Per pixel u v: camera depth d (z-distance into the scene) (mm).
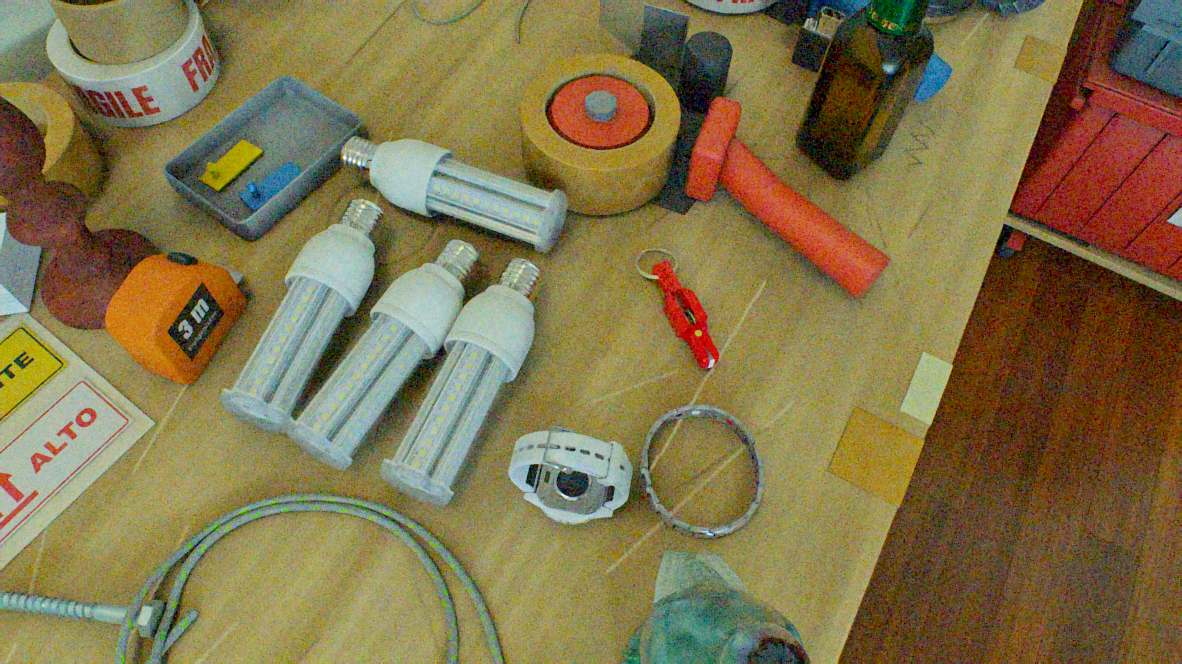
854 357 515
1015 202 1384
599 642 424
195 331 474
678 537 454
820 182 588
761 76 641
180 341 463
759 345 517
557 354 510
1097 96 1149
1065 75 1409
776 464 477
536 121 539
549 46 652
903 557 1213
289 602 430
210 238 548
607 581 440
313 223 556
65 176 529
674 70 639
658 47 628
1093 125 1202
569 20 668
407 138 598
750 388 502
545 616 430
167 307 444
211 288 477
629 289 536
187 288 455
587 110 541
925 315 533
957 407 1342
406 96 619
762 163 543
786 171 592
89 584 431
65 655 412
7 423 474
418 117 609
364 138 585
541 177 552
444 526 453
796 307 533
